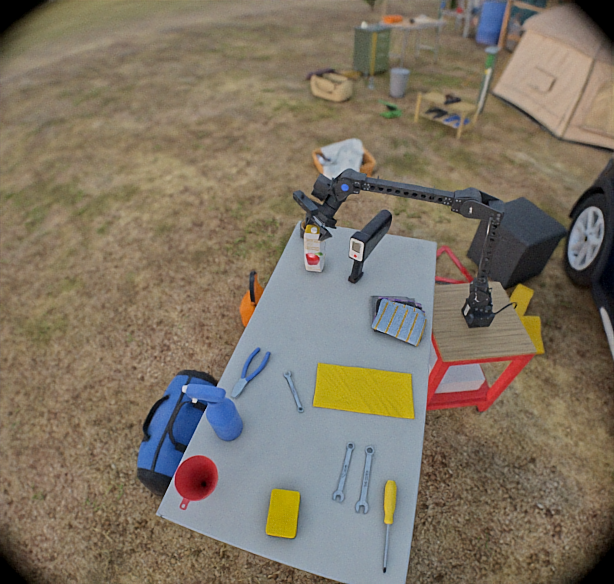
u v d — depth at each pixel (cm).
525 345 130.1
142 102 493.6
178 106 471.8
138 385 187.8
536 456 154.2
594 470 146.5
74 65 751.8
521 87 434.8
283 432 96.3
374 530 79.1
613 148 361.3
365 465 89.1
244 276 241.8
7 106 583.4
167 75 596.8
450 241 259.4
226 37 810.0
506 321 138.2
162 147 386.2
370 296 127.4
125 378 190.9
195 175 338.4
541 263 222.0
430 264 138.9
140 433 169.7
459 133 372.1
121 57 748.3
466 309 138.4
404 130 393.1
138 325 215.9
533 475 148.6
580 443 156.0
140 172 349.0
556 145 370.1
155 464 140.9
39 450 162.8
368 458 90.3
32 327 217.1
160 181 334.0
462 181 316.1
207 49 725.5
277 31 831.3
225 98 487.6
